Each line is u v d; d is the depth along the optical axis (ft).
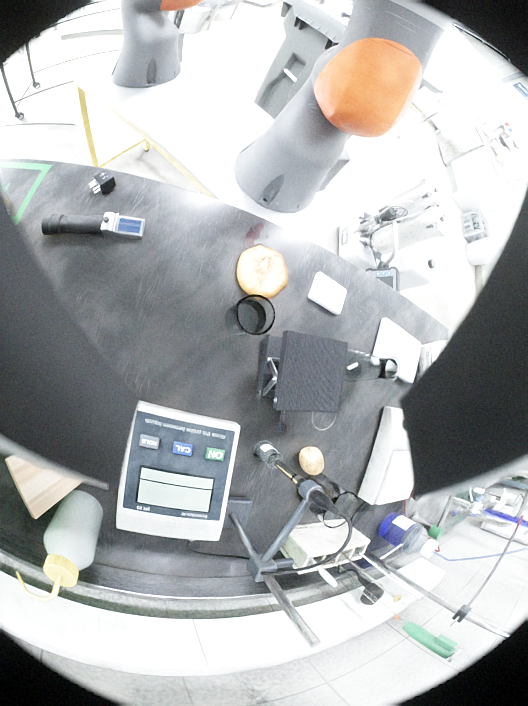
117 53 2.896
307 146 1.288
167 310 1.148
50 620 0.315
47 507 0.617
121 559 0.993
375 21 0.293
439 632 0.541
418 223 3.327
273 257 1.298
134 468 0.939
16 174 0.759
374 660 0.485
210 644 0.568
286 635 0.689
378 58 0.473
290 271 1.383
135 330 1.093
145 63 1.137
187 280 1.182
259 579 0.727
